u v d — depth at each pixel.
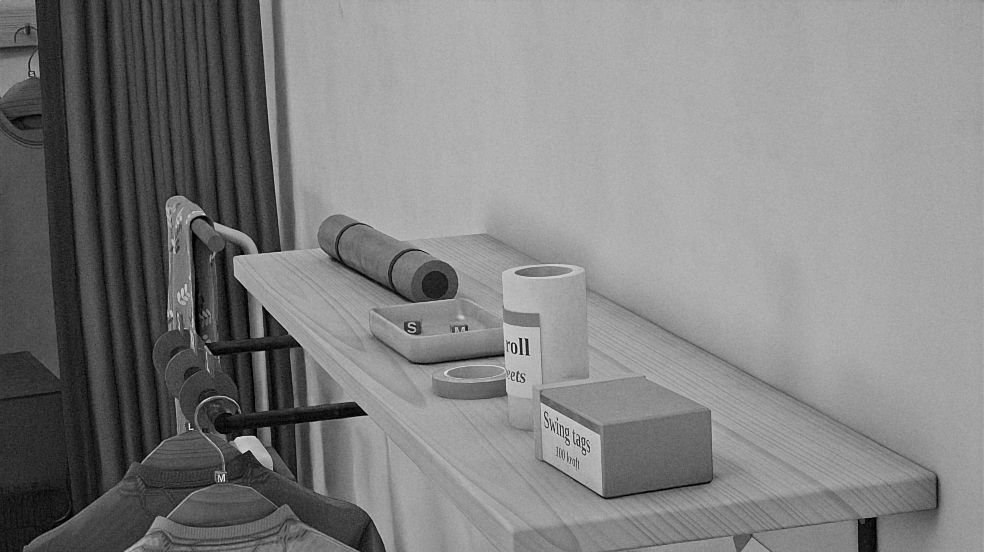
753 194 1.469
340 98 2.824
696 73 1.552
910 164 1.234
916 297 1.243
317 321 1.756
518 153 2.025
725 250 1.529
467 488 1.254
